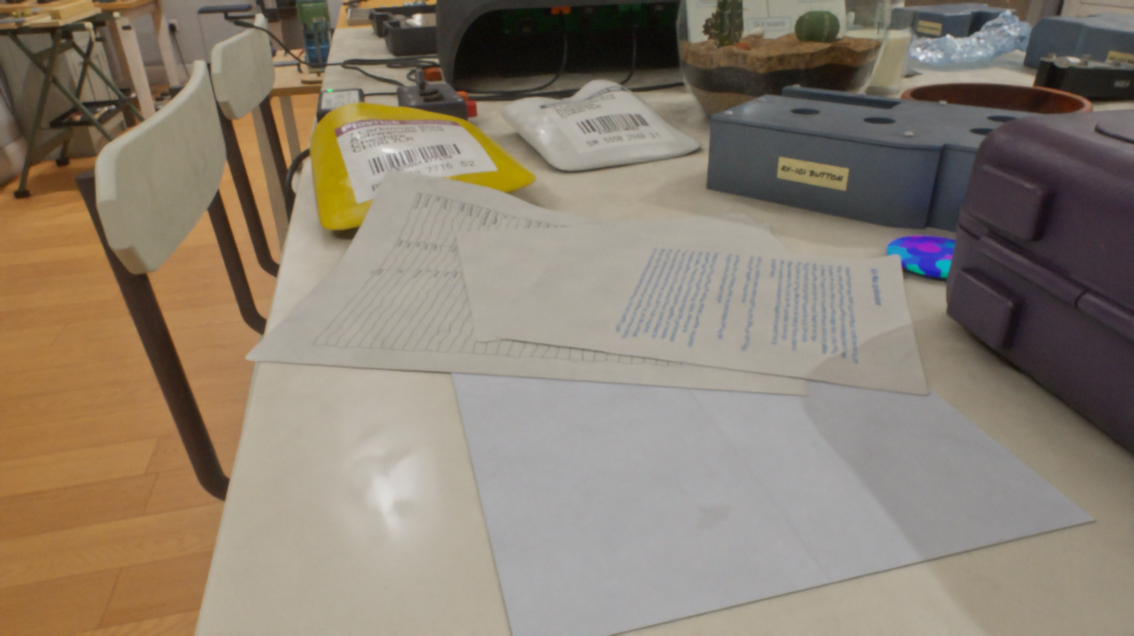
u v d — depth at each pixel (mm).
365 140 590
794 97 658
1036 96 690
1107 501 276
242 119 4956
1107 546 256
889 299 422
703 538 264
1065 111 665
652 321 403
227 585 251
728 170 585
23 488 1700
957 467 294
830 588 244
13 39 3320
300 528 274
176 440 1846
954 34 1125
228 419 1920
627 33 1120
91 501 1656
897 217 516
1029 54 1020
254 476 301
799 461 299
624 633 230
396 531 271
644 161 670
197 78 729
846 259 469
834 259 469
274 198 1907
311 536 270
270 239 3026
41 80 4005
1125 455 298
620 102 721
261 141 1840
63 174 3925
